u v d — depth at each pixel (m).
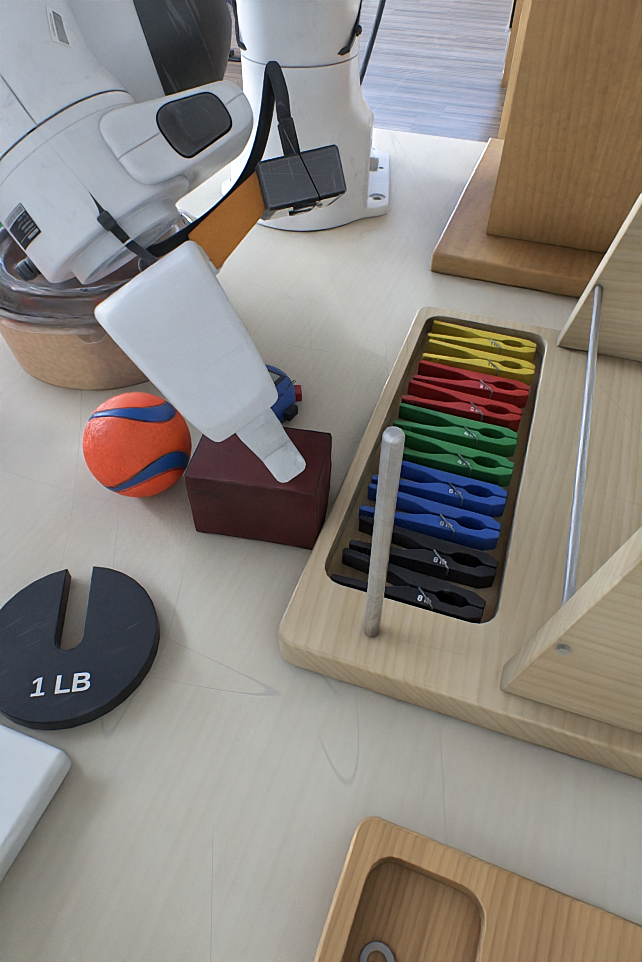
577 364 0.463
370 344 0.519
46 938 0.252
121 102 0.291
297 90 0.569
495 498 0.379
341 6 0.535
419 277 0.590
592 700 0.275
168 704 0.316
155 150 0.288
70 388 0.480
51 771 0.280
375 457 0.419
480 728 0.308
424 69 3.804
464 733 0.306
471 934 0.243
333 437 0.445
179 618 0.349
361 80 0.769
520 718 0.289
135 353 0.252
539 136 0.530
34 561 0.374
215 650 0.336
